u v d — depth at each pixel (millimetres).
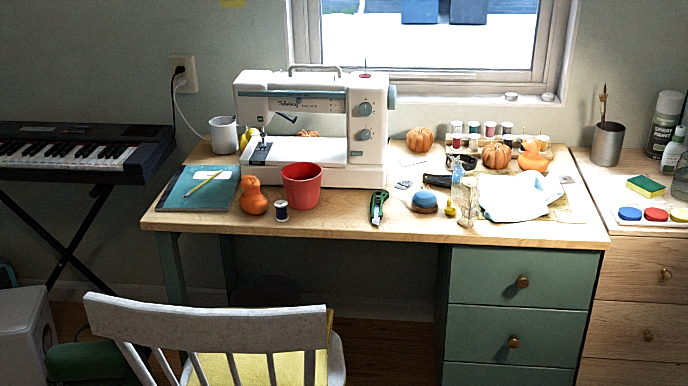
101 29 1942
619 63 1826
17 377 1980
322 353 1491
